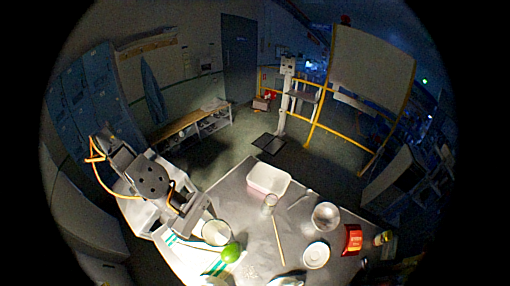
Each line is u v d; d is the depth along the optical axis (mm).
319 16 2142
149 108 1171
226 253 288
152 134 1379
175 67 1261
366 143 1905
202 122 1909
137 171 125
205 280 219
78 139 311
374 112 880
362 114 3072
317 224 401
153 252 624
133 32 531
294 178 1421
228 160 1651
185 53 1240
